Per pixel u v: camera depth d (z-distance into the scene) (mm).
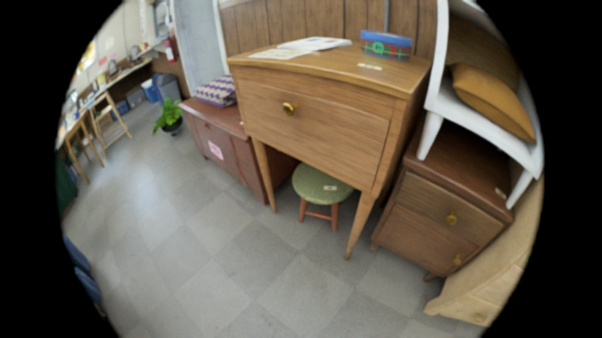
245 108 609
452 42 410
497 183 360
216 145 1045
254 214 1049
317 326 634
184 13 1380
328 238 928
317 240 924
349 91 350
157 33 2297
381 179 424
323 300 715
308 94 418
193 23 1605
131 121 2233
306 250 890
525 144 240
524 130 198
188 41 1635
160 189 1208
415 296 664
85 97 1901
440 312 513
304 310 688
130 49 2231
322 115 429
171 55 1639
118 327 425
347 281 767
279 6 765
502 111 238
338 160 481
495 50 284
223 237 950
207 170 1320
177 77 2102
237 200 1121
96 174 1404
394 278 747
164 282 744
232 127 813
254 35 985
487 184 364
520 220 245
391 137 348
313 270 817
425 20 446
